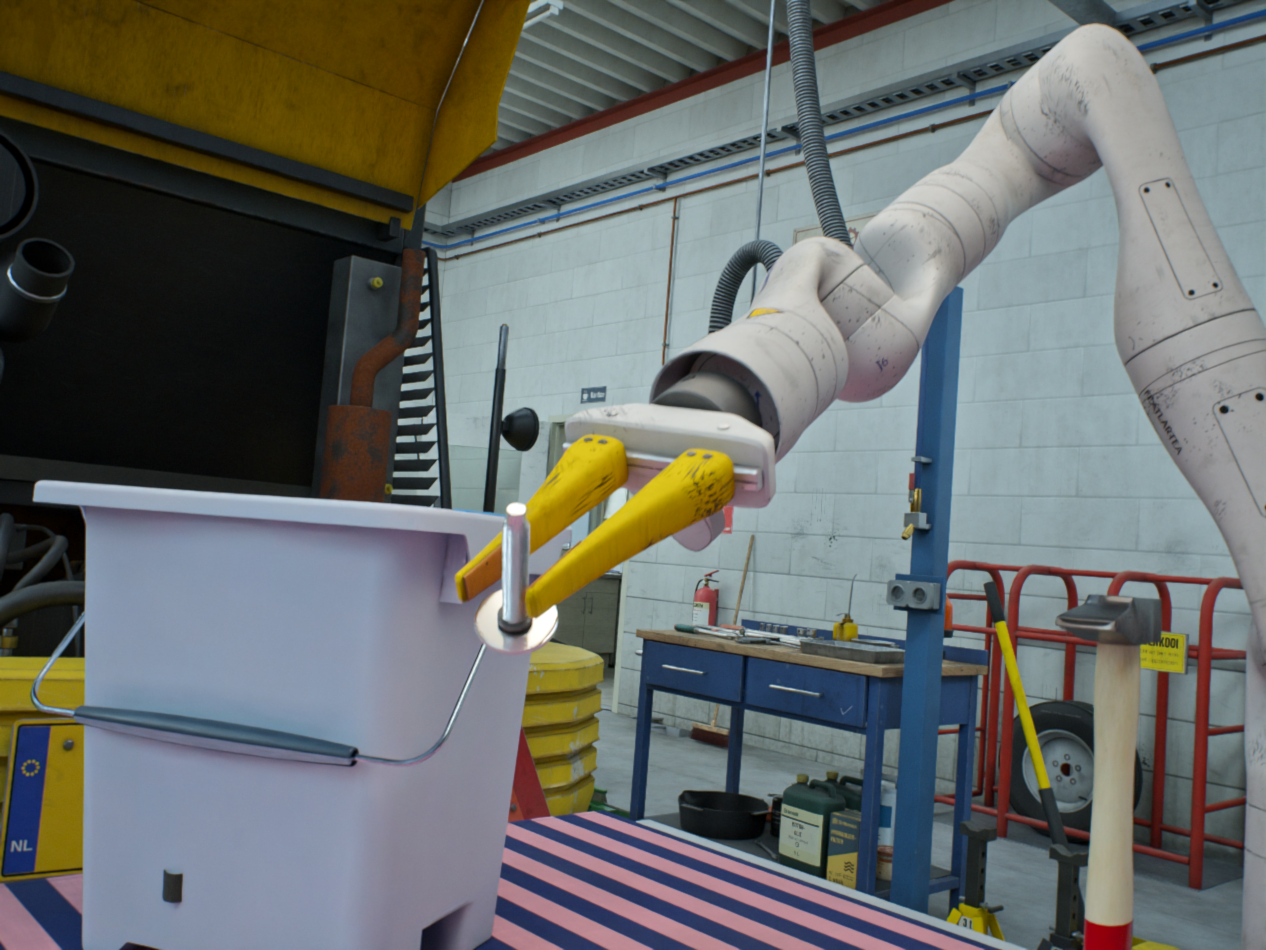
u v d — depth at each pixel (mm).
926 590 3204
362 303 2745
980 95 6097
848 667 3399
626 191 8404
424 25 2696
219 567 772
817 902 1073
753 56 7456
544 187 9214
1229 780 4856
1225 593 4948
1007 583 5737
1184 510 5116
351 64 2664
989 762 5603
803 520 6789
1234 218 5086
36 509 3845
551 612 434
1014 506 5753
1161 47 5425
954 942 986
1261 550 730
